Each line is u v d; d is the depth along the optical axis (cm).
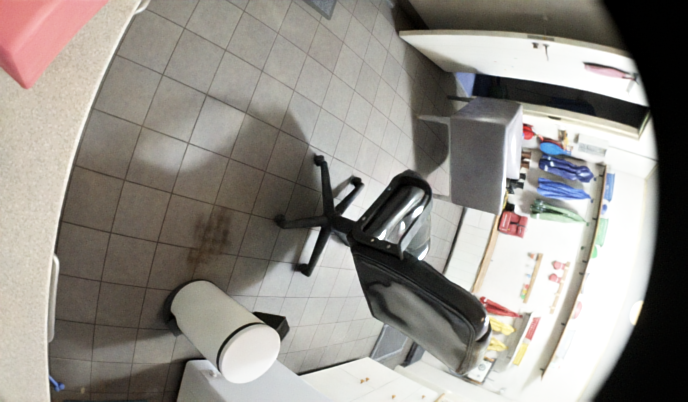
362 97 185.2
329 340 219.7
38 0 5.3
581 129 221.9
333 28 158.7
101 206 104.1
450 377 325.0
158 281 125.2
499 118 187.6
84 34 19.8
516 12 143.2
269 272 165.8
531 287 296.5
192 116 121.2
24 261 19.9
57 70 19.2
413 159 240.7
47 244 21.3
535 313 284.4
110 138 101.6
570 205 283.0
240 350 103.4
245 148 140.7
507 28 163.4
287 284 176.7
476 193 215.2
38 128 19.3
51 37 8.4
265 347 111.1
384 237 128.1
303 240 177.3
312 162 169.2
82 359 104.4
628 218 217.9
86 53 20.4
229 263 147.9
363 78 182.5
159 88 109.5
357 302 231.5
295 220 159.6
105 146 101.0
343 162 185.5
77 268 100.7
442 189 293.3
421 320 109.7
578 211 273.6
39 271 21.0
